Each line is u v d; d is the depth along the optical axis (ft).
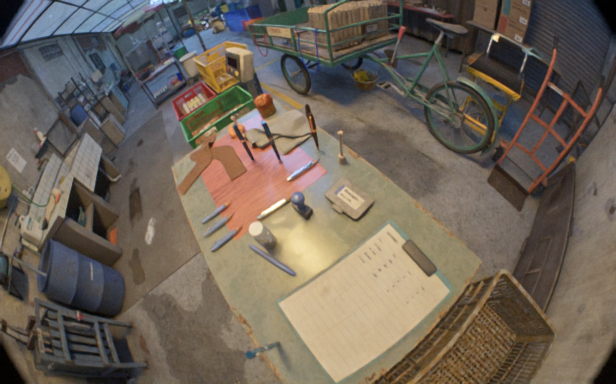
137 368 2.789
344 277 1.343
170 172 6.126
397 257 1.346
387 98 6.262
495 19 4.036
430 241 1.363
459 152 4.514
